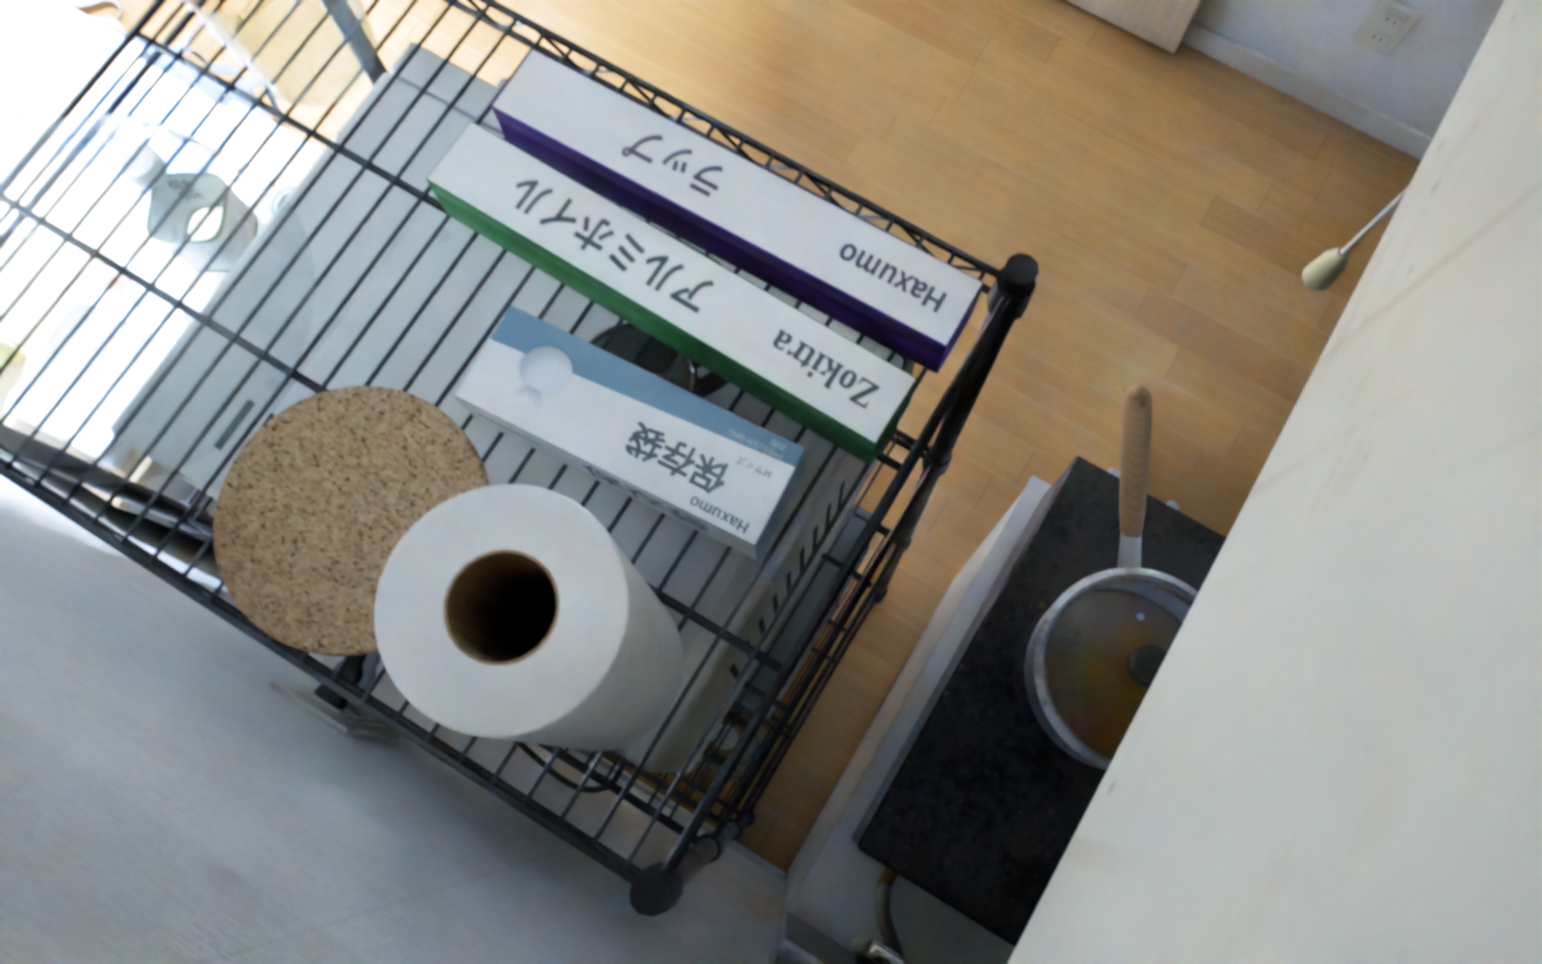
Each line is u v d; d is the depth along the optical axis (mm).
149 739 553
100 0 2238
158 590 966
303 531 676
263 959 391
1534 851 130
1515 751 144
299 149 751
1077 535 1179
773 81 2231
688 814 1837
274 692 843
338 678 692
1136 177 2174
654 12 2271
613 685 464
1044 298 2115
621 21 2267
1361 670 201
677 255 679
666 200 690
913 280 674
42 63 1246
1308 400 344
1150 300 2112
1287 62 2156
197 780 536
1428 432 234
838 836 1282
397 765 854
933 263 676
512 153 696
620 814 1379
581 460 654
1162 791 270
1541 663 149
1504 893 131
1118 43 2246
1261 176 2173
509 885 702
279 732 729
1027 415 2060
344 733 844
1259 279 2121
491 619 510
